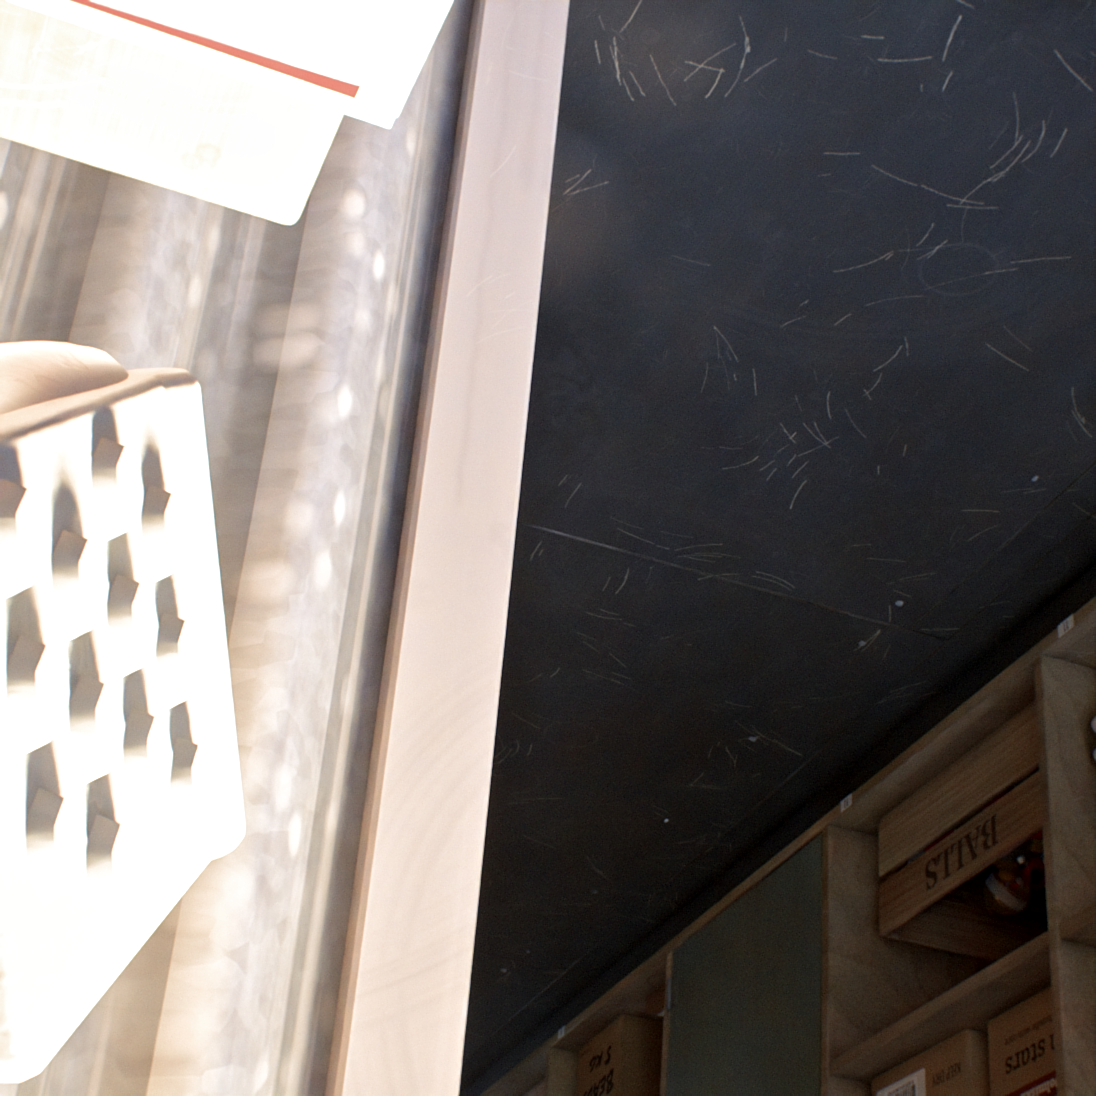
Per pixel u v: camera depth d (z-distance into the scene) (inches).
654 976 127.90
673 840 119.78
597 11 66.83
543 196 33.56
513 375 31.55
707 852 120.92
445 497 29.99
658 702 105.84
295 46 21.32
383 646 29.05
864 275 76.75
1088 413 82.80
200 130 23.30
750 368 81.97
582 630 100.26
